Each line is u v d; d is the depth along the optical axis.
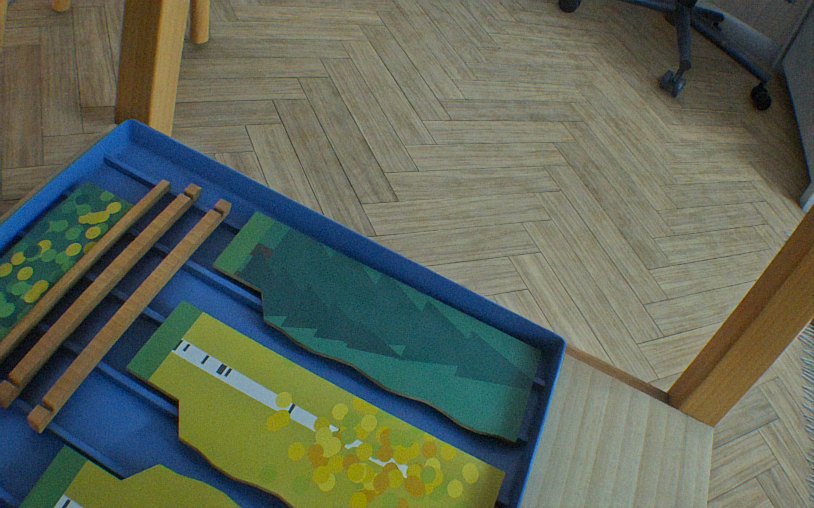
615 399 0.630
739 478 0.877
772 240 1.324
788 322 0.554
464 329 0.612
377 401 0.549
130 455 0.453
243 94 1.114
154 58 0.620
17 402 0.440
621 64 1.649
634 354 0.980
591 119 1.404
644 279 1.103
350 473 0.487
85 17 1.140
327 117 1.137
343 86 1.212
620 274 1.092
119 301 0.530
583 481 0.558
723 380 0.610
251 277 0.579
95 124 0.965
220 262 0.579
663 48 1.826
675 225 1.239
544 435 0.579
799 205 1.474
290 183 1.004
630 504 0.554
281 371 0.527
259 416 0.495
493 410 0.562
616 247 1.136
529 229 1.097
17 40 1.044
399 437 0.519
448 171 1.135
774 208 1.419
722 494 0.853
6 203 0.817
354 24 1.378
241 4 1.311
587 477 0.562
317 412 0.513
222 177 0.644
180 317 0.530
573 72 1.527
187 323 0.529
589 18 1.791
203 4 1.098
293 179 1.012
